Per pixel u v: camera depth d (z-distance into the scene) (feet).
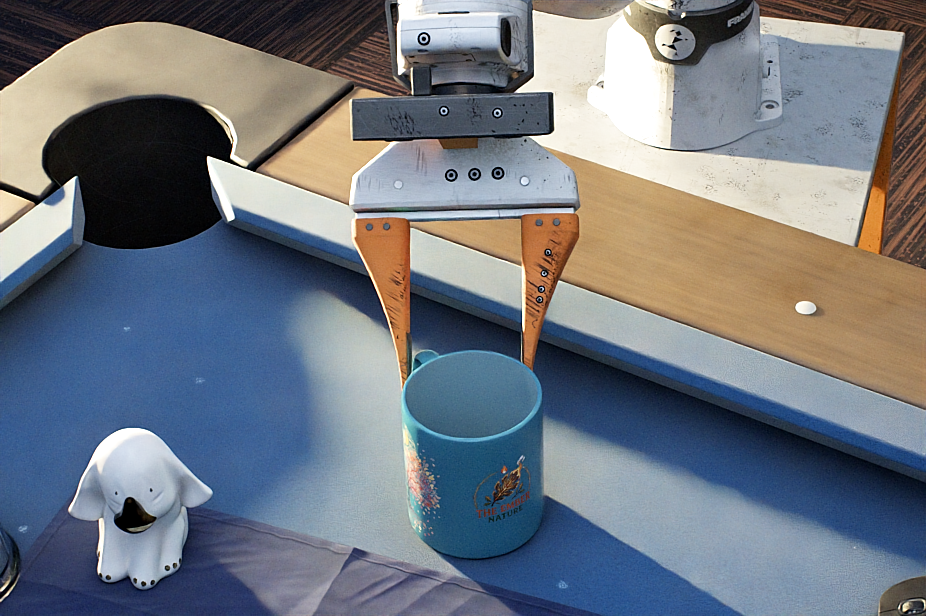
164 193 5.782
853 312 4.800
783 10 10.966
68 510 4.581
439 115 4.326
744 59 6.498
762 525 4.480
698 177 6.466
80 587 4.391
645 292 4.883
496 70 4.516
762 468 4.617
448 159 4.509
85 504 4.344
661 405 4.789
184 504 4.368
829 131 6.636
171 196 5.786
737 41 6.465
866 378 4.621
